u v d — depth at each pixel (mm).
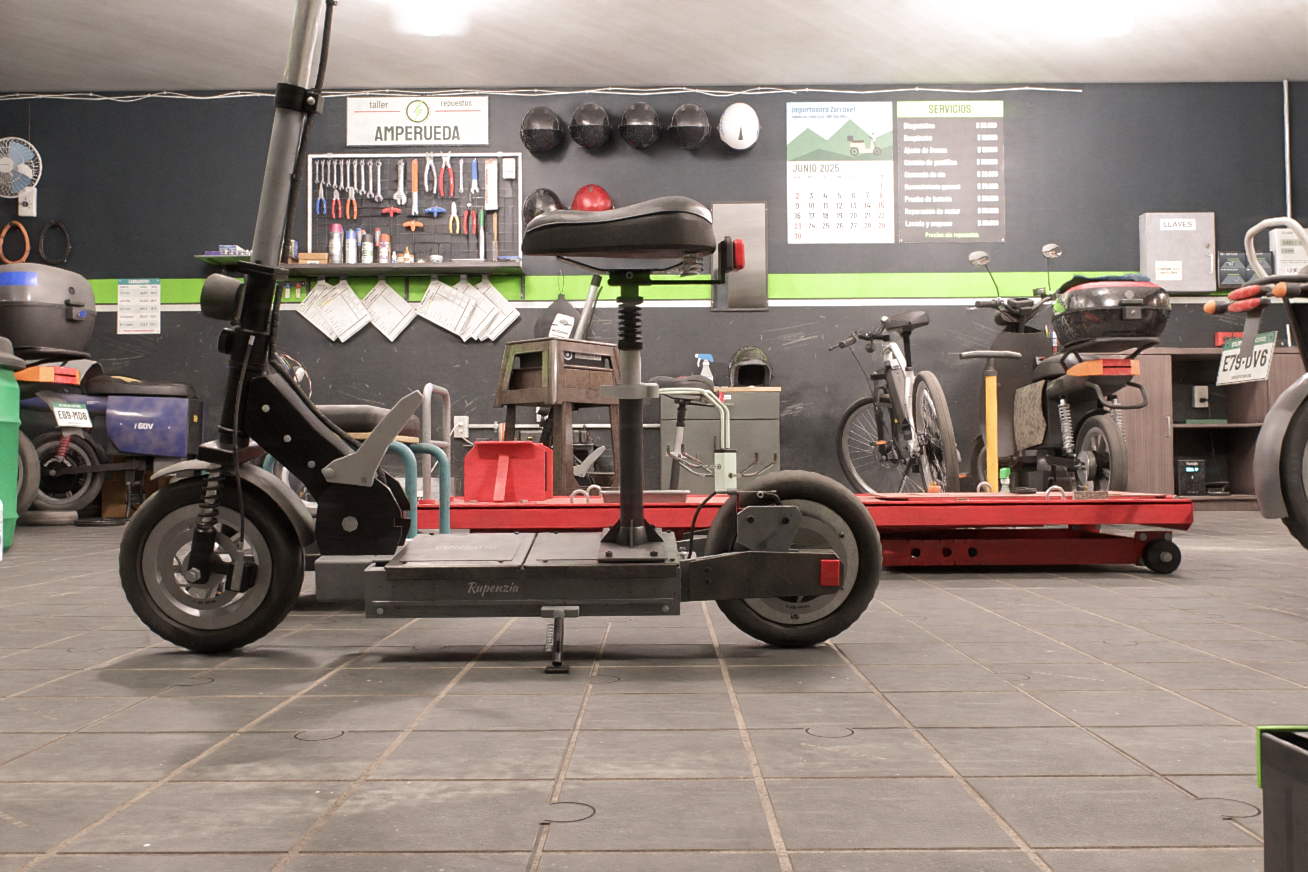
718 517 1508
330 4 1435
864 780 884
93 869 698
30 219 6026
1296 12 5090
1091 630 1660
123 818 800
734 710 1144
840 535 1499
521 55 5569
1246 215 6002
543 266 6008
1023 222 6005
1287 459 2222
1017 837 750
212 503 1451
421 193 6022
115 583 2434
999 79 5964
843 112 6025
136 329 6005
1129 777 890
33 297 4190
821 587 1435
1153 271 5906
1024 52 5573
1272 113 6018
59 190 6030
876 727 1061
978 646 1524
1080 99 6025
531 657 1462
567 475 3530
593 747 993
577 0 4914
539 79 5918
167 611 1501
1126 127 6019
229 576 1460
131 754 979
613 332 5995
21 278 4183
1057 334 4385
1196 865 692
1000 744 993
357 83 5958
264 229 1451
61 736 1047
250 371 1472
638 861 707
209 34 5266
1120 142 6017
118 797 851
